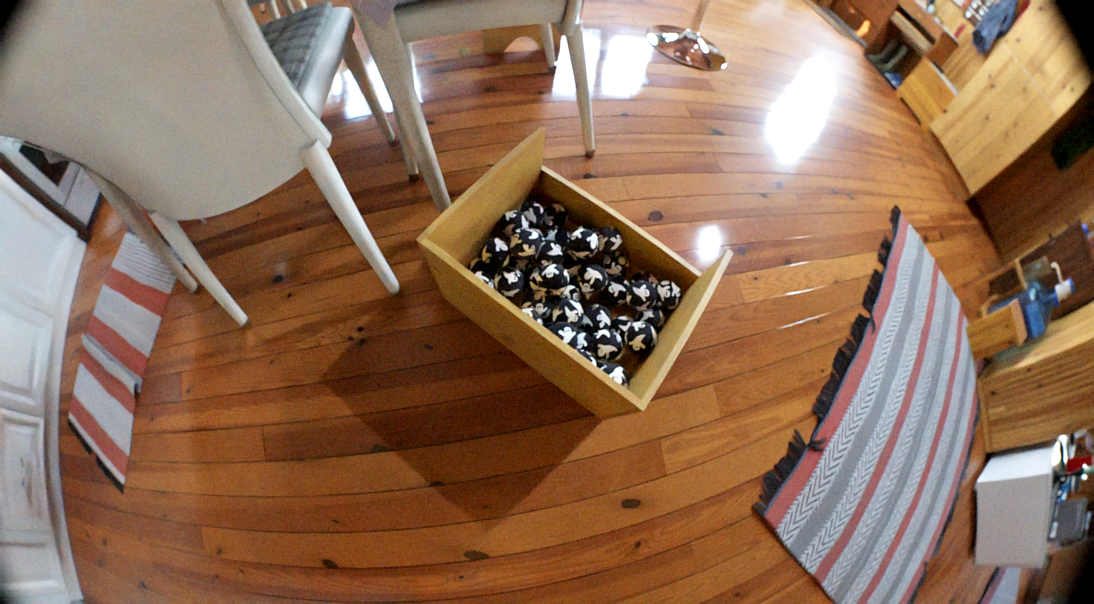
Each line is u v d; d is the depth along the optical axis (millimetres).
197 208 429
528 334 570
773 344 819
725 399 767
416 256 839
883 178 1131
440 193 740
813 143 1122
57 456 484
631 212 915
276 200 880
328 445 684
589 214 802
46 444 438
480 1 500
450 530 649
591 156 960
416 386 742
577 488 693
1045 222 676
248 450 657
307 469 662
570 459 712
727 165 1009
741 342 815
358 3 340
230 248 823
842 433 741
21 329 379
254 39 245
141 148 259
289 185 899
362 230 609
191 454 629
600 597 613
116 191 400
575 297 751
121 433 597
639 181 953
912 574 571
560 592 615
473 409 734
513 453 710
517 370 766
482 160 945
